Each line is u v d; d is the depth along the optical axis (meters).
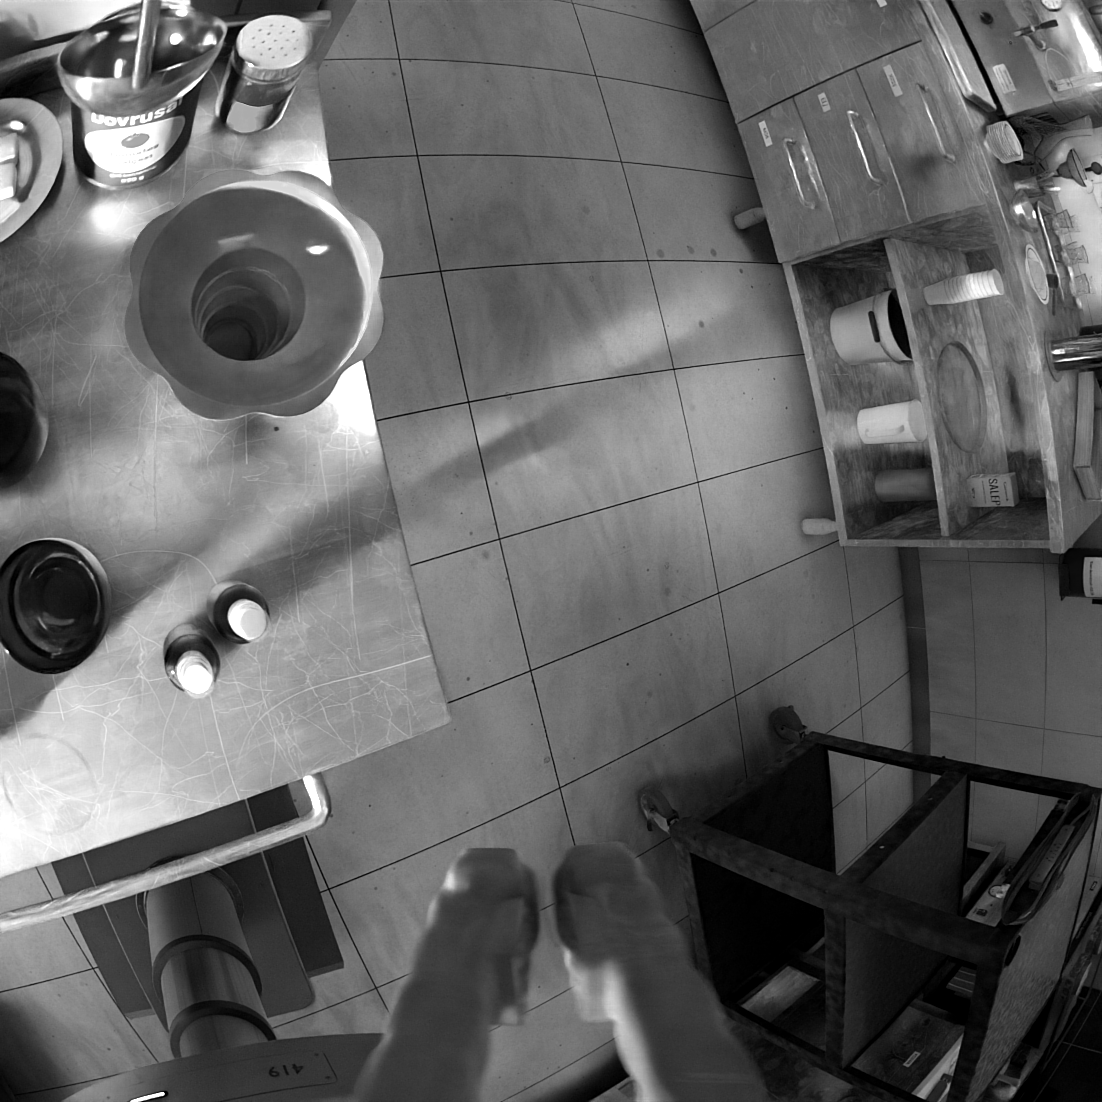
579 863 0.139
